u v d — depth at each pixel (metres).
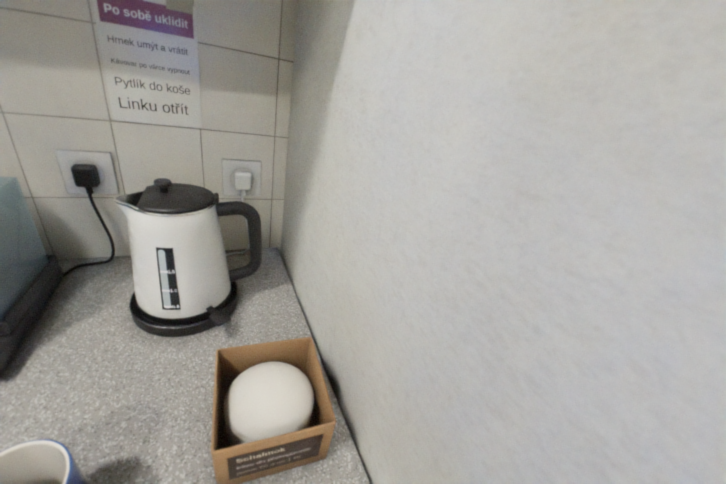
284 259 0.742
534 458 0.158
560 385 0.144
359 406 0.372
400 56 0.251
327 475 0.333
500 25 0.162
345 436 0.376
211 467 0.320
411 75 0.239
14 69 0.418
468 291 0.198
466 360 0.202
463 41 0.188
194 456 0.326
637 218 0.113
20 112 0.445
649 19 0.104
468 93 0.187
